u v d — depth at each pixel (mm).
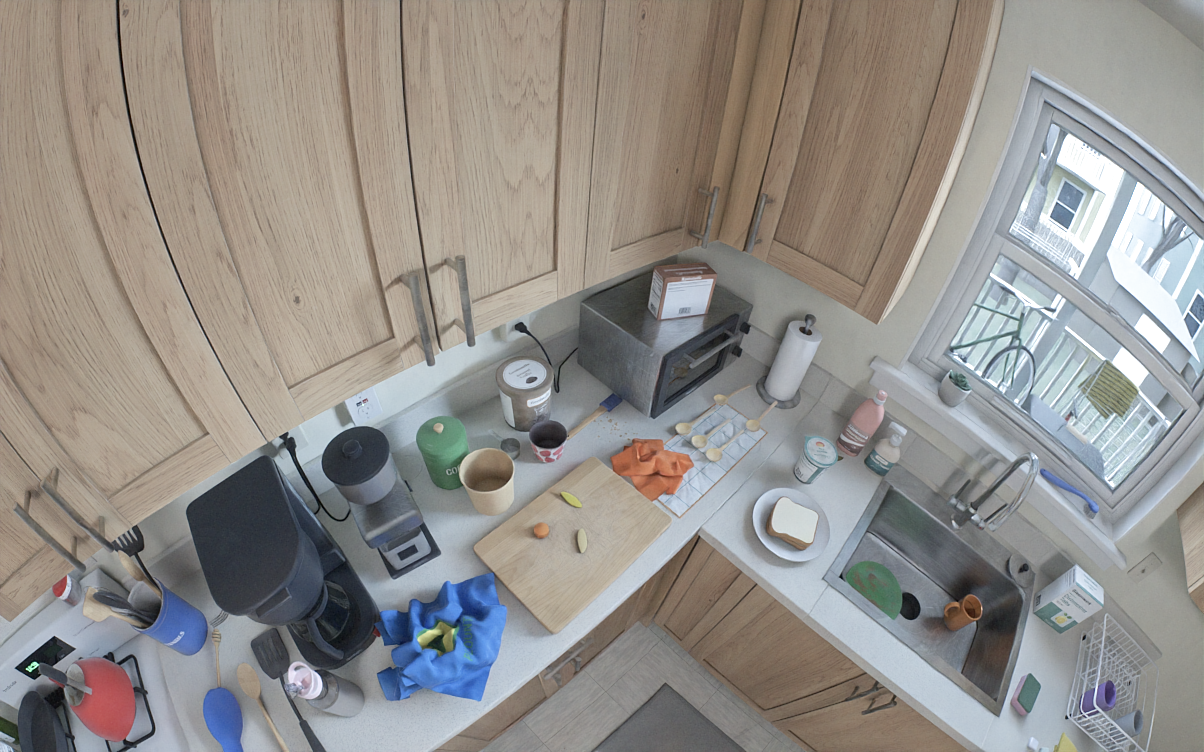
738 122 763
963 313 921
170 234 260
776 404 1249
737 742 1295
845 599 838
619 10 448
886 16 465
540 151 532
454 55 370
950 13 383
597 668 1492
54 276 173
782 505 971
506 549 859
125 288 244
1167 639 453
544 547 871
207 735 461
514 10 374
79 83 105
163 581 628
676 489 1013
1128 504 638
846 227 744
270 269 370
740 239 928
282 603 442
